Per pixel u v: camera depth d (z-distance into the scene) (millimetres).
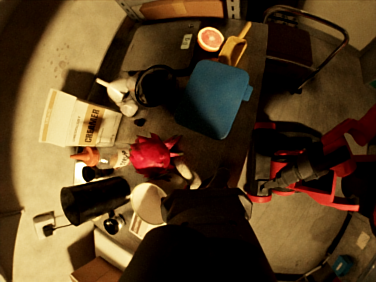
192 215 102
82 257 478
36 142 285
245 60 355
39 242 263
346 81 872
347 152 198
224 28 376
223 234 75
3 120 166
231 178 350
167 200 172
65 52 295
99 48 410
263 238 1035
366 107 787
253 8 1027
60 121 260
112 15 385
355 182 233
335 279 546
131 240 420
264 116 1113
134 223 416
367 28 399
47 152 329
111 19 392
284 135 913
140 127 427
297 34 638
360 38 558
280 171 387
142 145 314
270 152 915
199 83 295
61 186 394
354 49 729
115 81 423
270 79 958
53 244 326
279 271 935
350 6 364
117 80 429
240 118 353
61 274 317
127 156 351
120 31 437
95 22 339
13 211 189
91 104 321
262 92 1125
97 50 406
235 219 96
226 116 277
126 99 401
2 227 114
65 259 369
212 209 107
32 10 123
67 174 419
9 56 130
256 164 936
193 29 379
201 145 375
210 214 99
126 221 427
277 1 816
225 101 279
